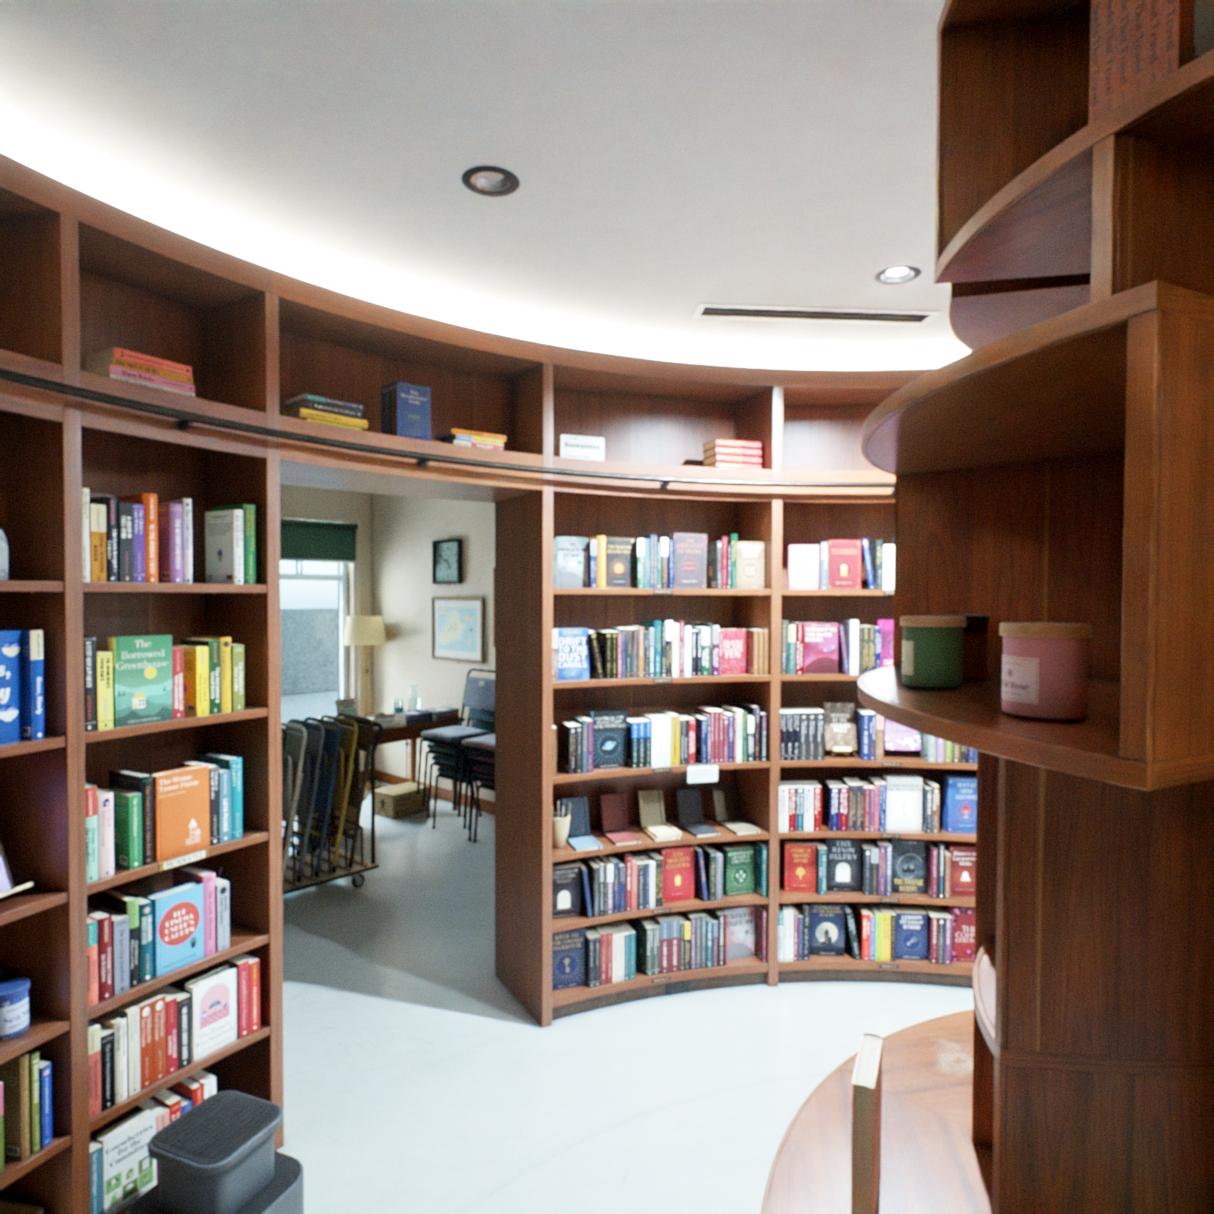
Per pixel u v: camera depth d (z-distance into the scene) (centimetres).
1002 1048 96.9
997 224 85.5
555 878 327.2
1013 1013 96.6
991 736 70.8
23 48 159.7
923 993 346.5
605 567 332.8
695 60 162.5
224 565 237.5
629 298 292.9
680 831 352.8
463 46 158.6
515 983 341.0
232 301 247.6
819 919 359.4
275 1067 246.5
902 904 381.4
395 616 715.3
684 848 347.5
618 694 362.3
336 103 177.2
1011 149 97.9
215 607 255.1
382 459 271.7
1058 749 64.0
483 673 632.7
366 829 585.5
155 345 242.1
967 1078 149.3
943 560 131.3
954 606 130.3
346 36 155.9
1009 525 124.5
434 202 221.8
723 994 345.0
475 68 165.2
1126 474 58.8
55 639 193.5
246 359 244.8
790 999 341.0
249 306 243.6
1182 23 72.6
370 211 227.1
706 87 171.2
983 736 71.8
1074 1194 96.4
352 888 467.9
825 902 361.8
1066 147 73.1
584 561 327.5
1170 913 94.5
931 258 257.4
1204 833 93.9
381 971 365.0
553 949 326.8
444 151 196.2
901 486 135.8
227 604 251.9
